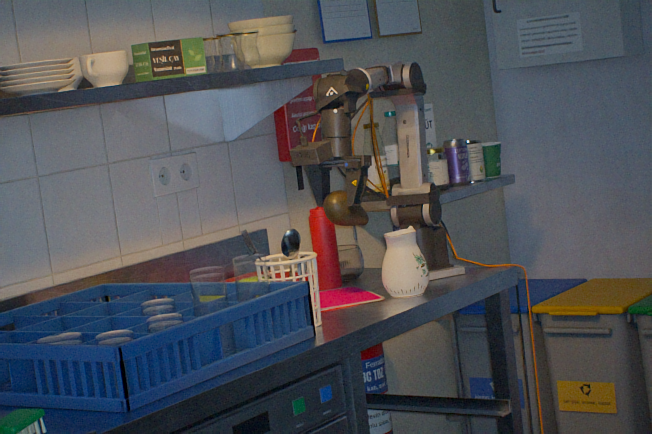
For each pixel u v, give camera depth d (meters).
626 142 4.046
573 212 4.183
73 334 2.255
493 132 4.267
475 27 4.192
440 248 2.924
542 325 3.829
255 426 2.268
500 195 4.293
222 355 2.241
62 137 2.812
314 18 3.526
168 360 2.118
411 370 3.855
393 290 2.712
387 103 3.790
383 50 3.780
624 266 4.117
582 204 4.161
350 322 2.529
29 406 2.154
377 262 3.731
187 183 3.106
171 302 2.442
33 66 2.448
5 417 1.929
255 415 2.270
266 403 2.294
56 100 2.398
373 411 3.427
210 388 2.132
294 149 2.608
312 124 3.431
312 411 2.396
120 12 2.956
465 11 4.146
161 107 3.053
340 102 2.643
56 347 2.097
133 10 2.989
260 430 2.279
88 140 2.871
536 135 4.211
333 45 3.590
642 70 3.979
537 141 4.212
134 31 2.990
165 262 3.021
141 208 2.994
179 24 3.108
